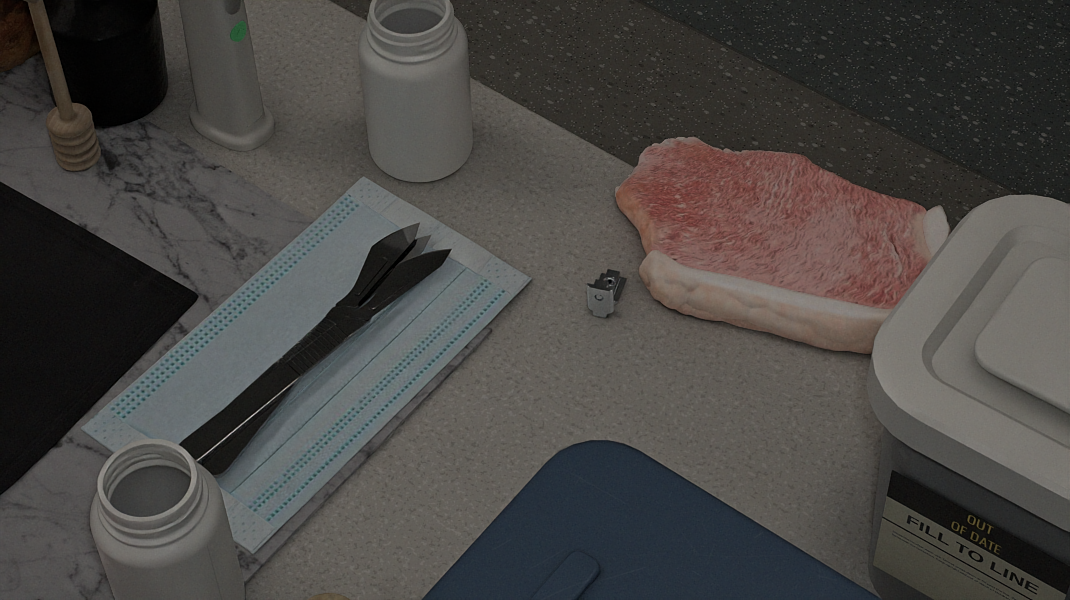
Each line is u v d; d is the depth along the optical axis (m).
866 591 0.629
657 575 0.633
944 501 0.684
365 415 0.821
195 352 0.842
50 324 0.851
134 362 0.838
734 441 0.814
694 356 0.841
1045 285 0.673
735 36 2.100
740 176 0.885
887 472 0.704
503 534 0.643
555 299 0.861
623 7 2.130
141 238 0.882
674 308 0.852
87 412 0.824
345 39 0.962
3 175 0.906
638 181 0.888
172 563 0.702
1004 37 2.095
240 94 0.895
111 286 0.864
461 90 0.872
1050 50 2.082
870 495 0.797
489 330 0.848
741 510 0.794
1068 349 0.656
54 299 0.860
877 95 2.045
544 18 2.121
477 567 0.635
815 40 2.095
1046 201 0.704
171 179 0.904
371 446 0.812
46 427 0.818
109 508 0.693
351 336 0.836
